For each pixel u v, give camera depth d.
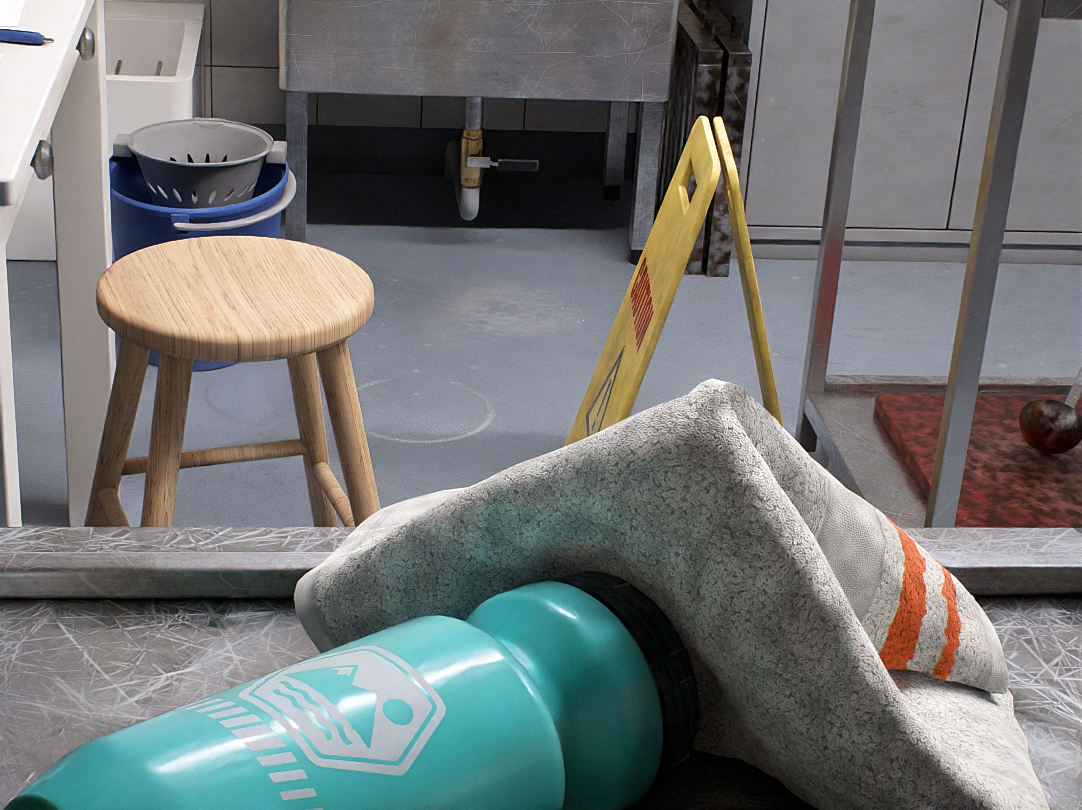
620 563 0.549
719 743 0.576
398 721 0.472
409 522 0.587
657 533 0.534
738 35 3.371
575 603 0.531
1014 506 2.235
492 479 0.572
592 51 3.274
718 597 0.529
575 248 3.524
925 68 3.402
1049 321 3.343
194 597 0.649
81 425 2.429
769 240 3.518
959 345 1.950
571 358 3.081
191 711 0.462
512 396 2.941
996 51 3.403
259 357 1.980
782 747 0.534
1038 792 0.551
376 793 0.458
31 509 2.541
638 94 3.315
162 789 0.432
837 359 3.141
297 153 3.308
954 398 1.968
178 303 2.038
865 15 2.333
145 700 0.596
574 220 3.657
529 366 3.044
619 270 3.438
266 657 0.621
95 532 0.686
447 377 2.989
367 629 0.595
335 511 2.414
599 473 0.544
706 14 3.352
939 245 3.558
